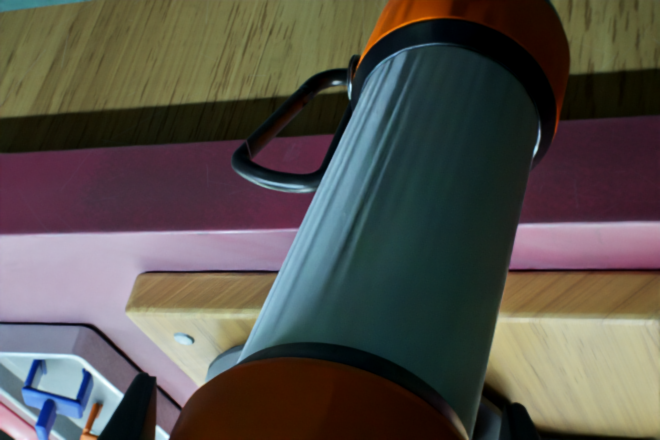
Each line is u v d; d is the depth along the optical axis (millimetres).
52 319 450
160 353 452
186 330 390
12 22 482
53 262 409
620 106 344
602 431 380
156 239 378
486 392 376
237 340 387
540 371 355
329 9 413
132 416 179
